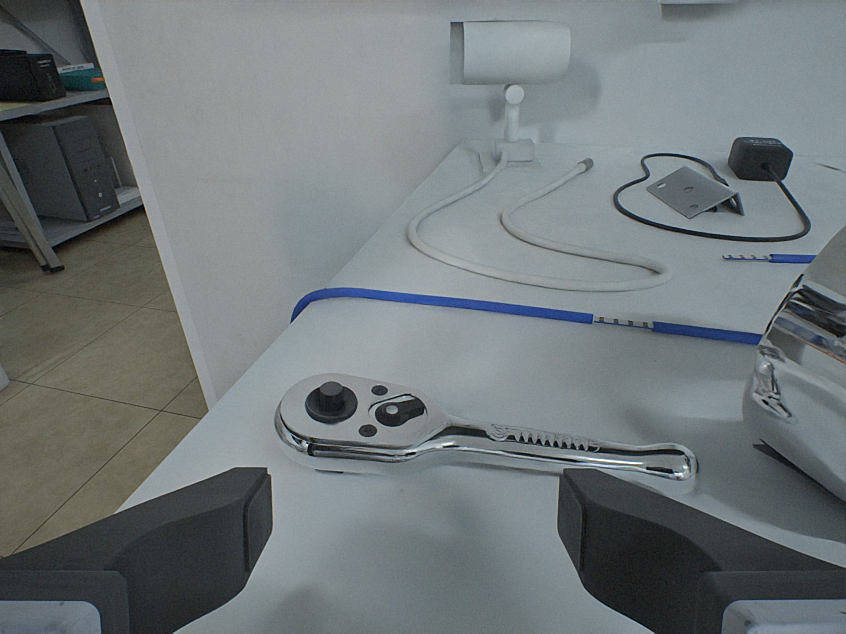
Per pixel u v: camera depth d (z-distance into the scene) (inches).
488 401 9.12
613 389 9.32
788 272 12.98
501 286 12.65
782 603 2.42
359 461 6.81
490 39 18.63
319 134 27.33
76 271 84.05
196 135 29.36
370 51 24.51
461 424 7.32
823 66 20.19
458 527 6.98
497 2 22.09
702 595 2.64
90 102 100.88
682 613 3.85
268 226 31.20
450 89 24.41
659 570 4.04
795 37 19.98
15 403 56.61
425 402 7.52
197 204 31.79
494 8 22.24
